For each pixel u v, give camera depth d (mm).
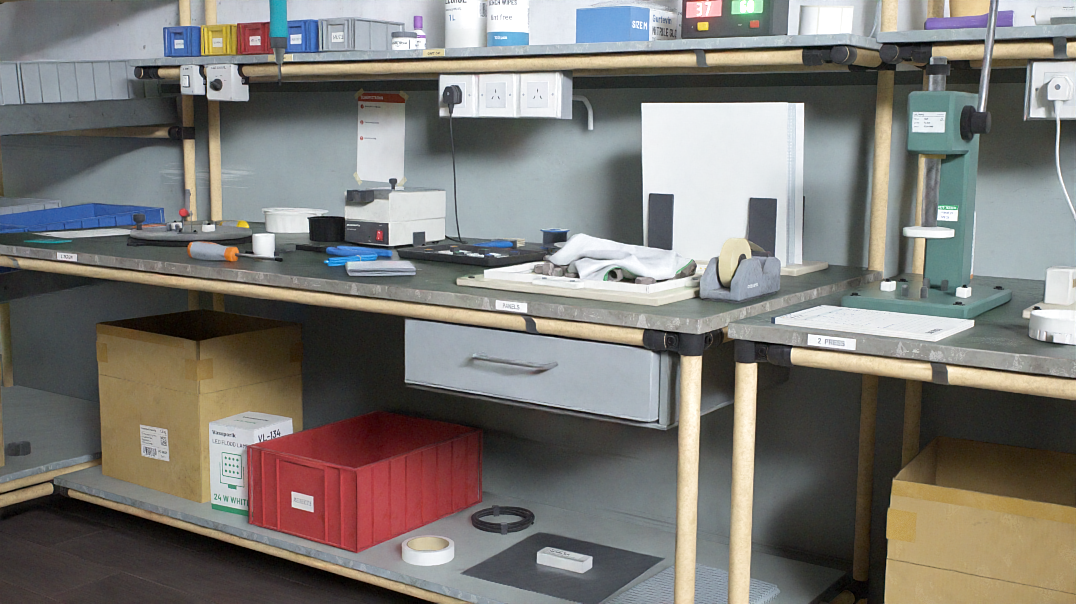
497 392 1806
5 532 2982
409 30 2822
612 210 2564
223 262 2181
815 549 2386
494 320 1777
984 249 2141
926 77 2094
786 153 2065
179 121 3232
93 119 3025
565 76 2311
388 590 2631
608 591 2153
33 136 3693
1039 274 2094
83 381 3686
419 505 2476
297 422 2839
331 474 2345
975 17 1892
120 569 2741
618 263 1810
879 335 1470
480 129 2737
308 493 2387
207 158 3263
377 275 1993
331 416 3104
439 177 2819
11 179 3782
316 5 2978
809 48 1989
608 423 2628
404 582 2229
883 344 1443
